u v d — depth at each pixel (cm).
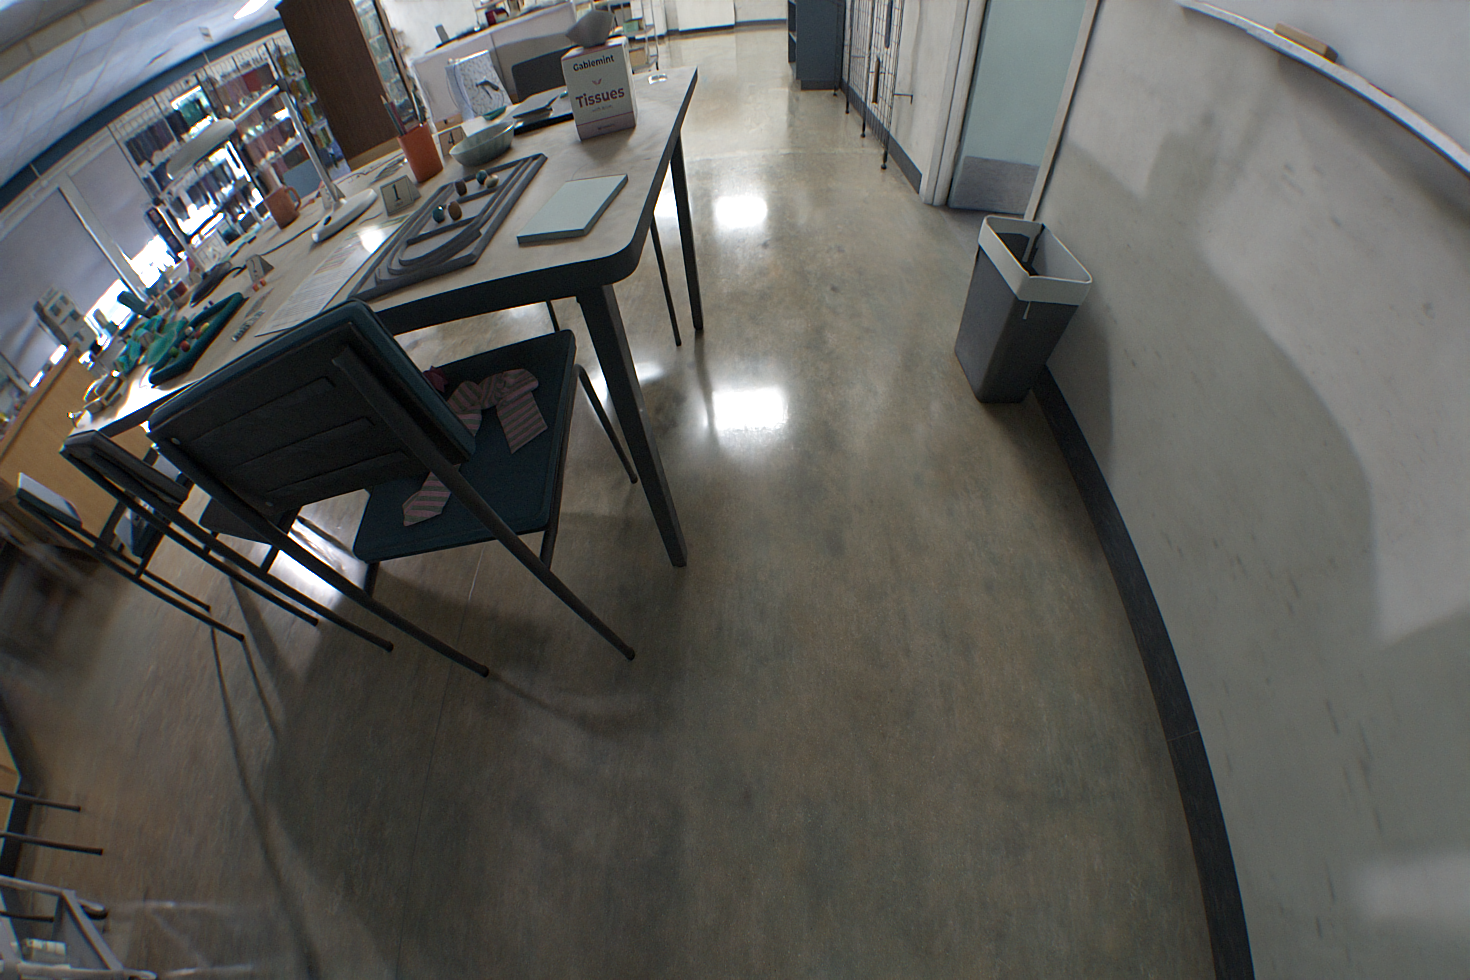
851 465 116.0
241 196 261.9
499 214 47.7
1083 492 103.9
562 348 76.8
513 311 173.1
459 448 40.0
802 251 177.5
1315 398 38.4
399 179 59.1
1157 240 69.6
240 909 56.0
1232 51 40.1
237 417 27.4
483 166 66.3
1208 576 62.2
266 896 59.3
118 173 258.8
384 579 106.5
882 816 72.5
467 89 205.2
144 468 37.0
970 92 165.6
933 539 102.4
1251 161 43.1
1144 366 78.7
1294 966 27.7
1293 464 43.3
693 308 144.4
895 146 232.6
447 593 103.3
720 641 93.6
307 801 73.1
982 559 98.3
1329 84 25.0
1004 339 105.8
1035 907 59.3
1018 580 94.4
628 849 72.3
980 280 113.5
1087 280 90.9
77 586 111.3
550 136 70.0
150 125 151.0
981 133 167.9
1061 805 67.9
